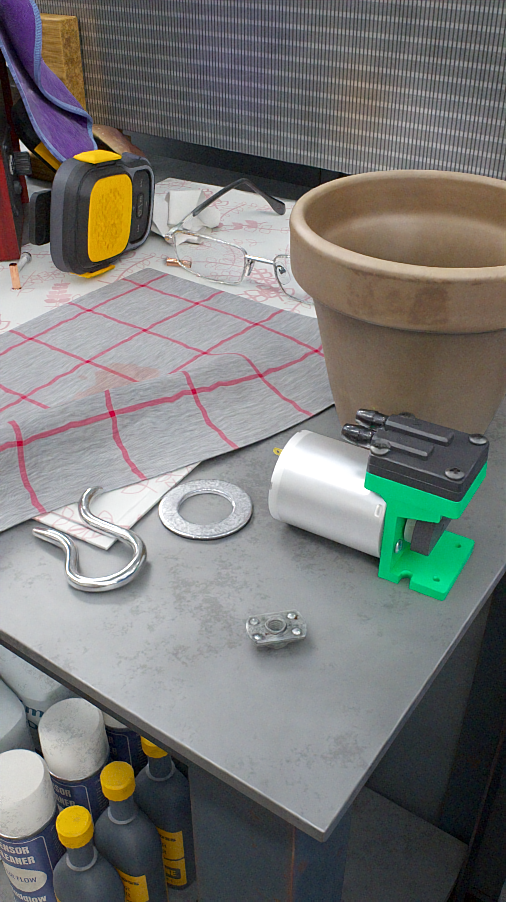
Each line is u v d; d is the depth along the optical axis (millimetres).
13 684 894
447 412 333
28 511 328
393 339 309
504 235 363
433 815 985
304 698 258
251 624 275
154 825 791
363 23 510
